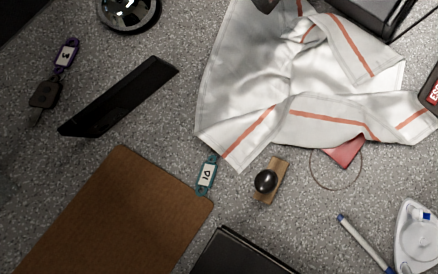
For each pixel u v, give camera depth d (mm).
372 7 691
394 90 746
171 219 679
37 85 727
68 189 689
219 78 738
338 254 678
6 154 699
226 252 648
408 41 771
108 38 751
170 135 713
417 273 665
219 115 716
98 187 688
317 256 676
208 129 701
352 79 743
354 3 692
